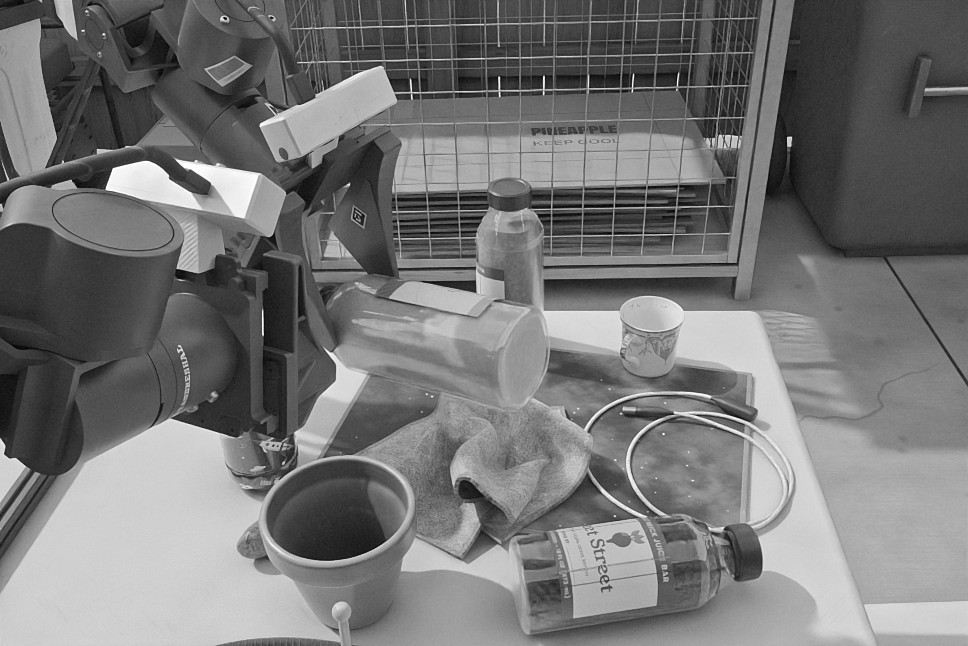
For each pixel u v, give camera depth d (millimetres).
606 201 2393
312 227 2353
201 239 478
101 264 377
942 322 2338
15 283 384
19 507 821
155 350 450
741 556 716
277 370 512
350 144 627
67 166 414
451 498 830
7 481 877
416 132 2664
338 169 630
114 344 399
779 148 2773
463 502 792
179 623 738
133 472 882
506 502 768
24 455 420
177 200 472
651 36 3009
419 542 800
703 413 917
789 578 757
